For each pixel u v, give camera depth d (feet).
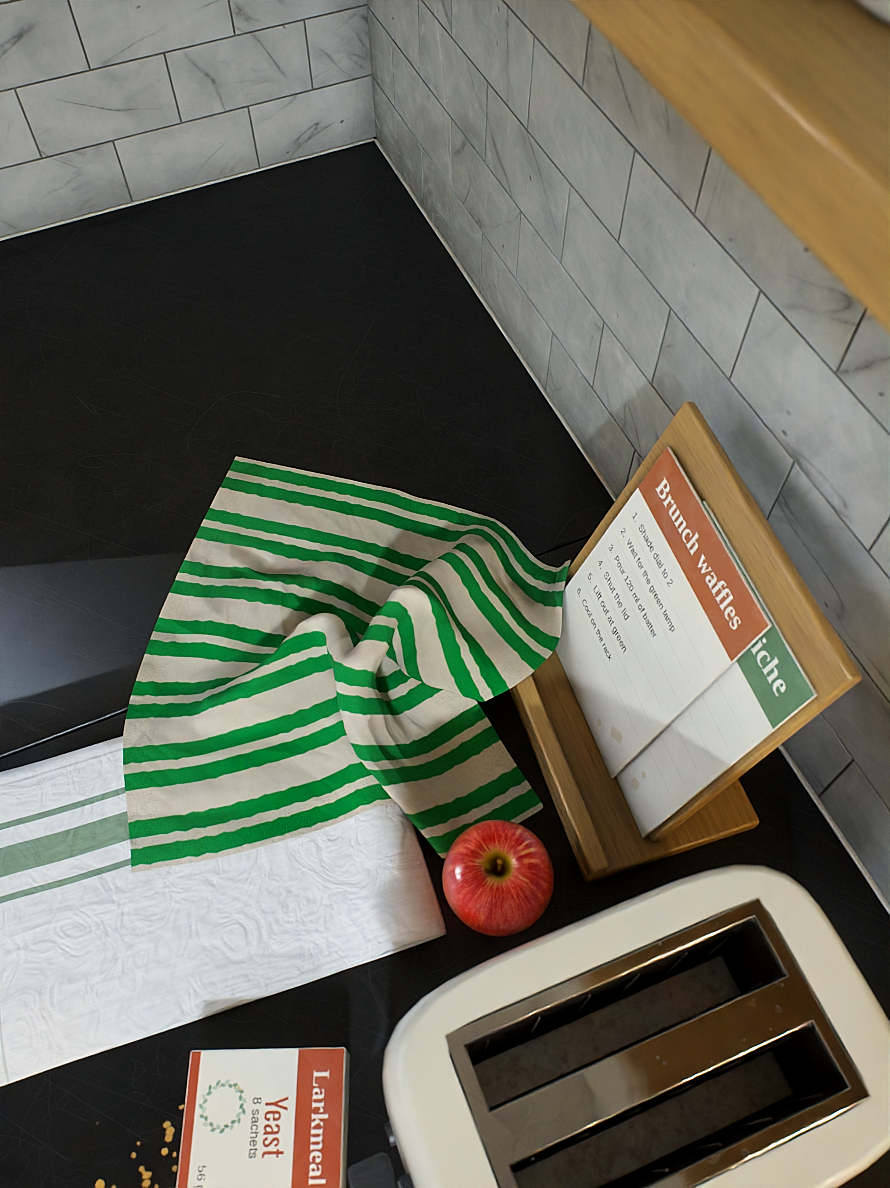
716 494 2.064
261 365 3.256
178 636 2.707
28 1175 2.042
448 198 3.382
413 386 3.204
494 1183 1.497
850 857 2.386
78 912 2.305
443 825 2.382
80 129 3.395
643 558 2.270
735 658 2.022
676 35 0.904
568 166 2.503
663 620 2.220
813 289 1.801
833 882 2.354
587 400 2.901
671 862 2.381
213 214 3.663
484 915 2.121
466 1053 1.590
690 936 1.684
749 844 2.404
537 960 1.668
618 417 2.749
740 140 0.873
